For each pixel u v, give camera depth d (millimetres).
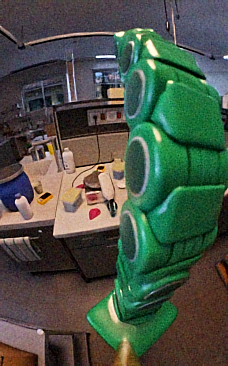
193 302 896
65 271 1270
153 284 142
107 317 387
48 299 983
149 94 103
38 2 522
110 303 438
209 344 484
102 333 331
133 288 159
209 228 126
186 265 143
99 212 787
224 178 117
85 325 805
